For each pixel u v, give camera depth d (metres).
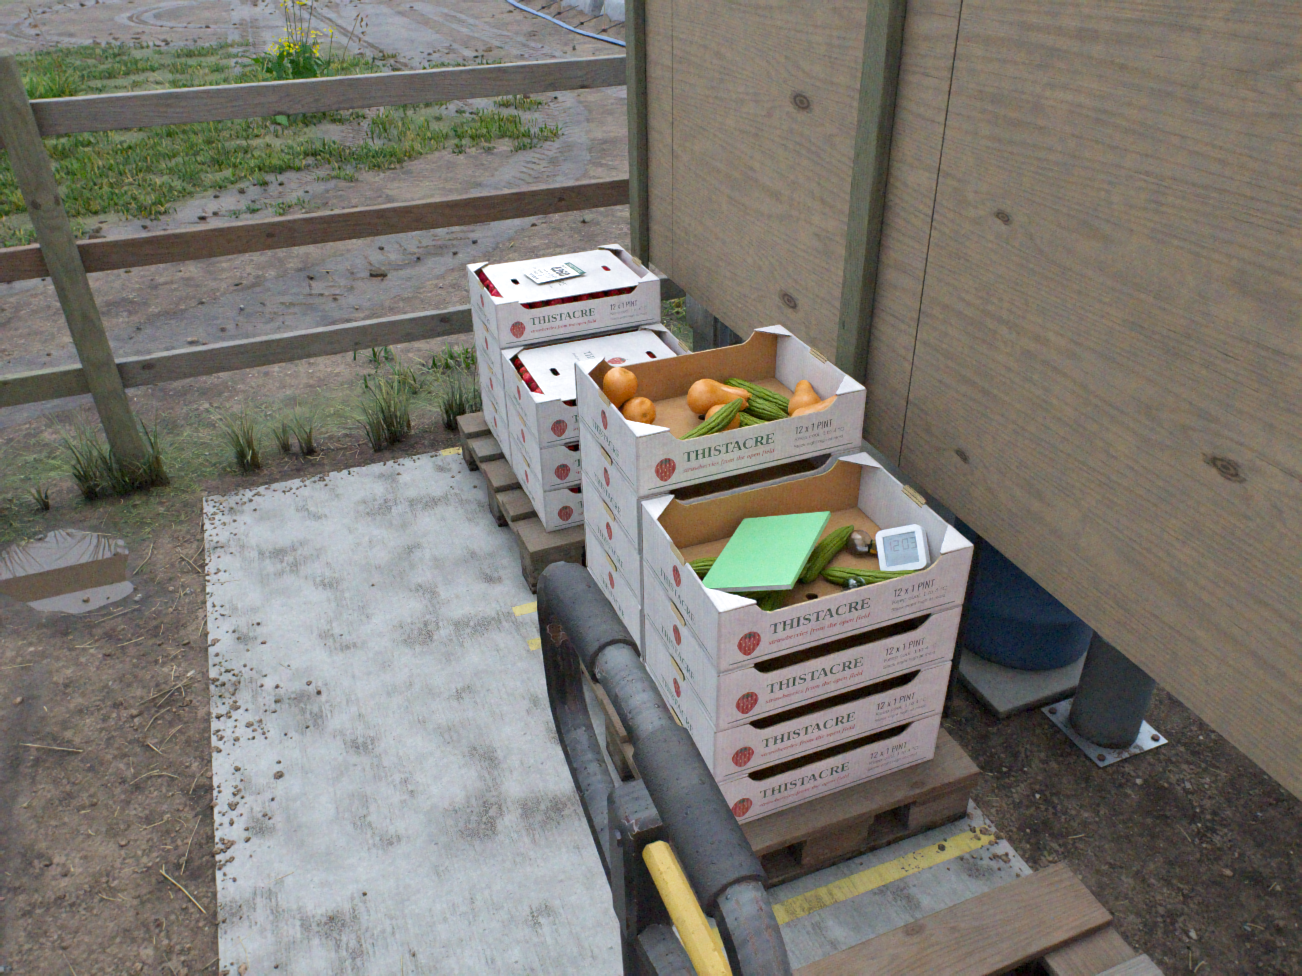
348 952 1.737
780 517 1.800
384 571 2.681
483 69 2.940
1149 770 2.066
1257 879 1.843
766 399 2.028
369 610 2.541
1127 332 1.453
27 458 3.226
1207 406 1.351
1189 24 1.257
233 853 1.916
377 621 2.503
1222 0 1.209
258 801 2.023
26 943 1.767
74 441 3.322
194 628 2.498
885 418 2.106
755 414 1.997
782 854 1.872
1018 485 1.751
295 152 6.616
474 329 2.931
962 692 2.268
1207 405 1.351
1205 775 2.054
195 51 10.584
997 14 1.561
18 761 2.132
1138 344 1.439
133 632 2.488
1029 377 1.667
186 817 1.998
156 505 2.989
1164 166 1.335
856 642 1.809
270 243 2.955
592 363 1.958
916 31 1.750
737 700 1.611
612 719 2.006
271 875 1.873
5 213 5.561
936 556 1.735
